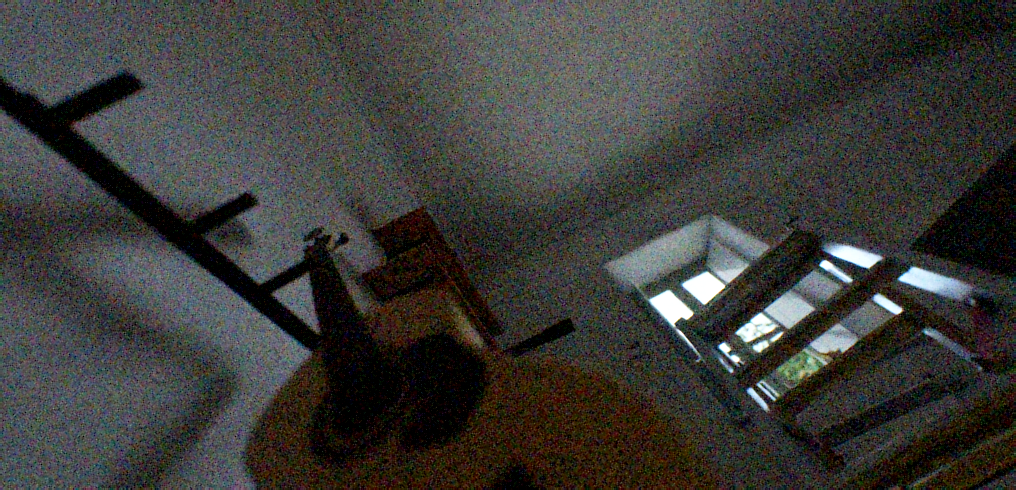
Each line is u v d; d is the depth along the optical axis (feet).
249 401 1.933
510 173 9.737
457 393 0.991
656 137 10.245
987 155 7.276
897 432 4.389
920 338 5.284
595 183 10.588
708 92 9.872
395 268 3.980
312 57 6.092
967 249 2.942
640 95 9.432
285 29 5.431
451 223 10.131
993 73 9.032
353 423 1.425
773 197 8.740
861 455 4.358
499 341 8.659
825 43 9.935
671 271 9.961
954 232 3.029
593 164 10.220
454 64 7.960
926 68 10.271
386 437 0.973
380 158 7.317
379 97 7.951
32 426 1.156
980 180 2.949
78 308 1.414
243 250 2.419
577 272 9.461
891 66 10.787
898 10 9.933
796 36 9.608
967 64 9.696
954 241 3.020
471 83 8.259
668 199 10.329
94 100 1.276
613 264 9.418
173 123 2.356
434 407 0.985
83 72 1.913
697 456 0.665
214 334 1.922
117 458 1.315
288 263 2.818
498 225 10.555
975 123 8.031
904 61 10.775
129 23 2.402
